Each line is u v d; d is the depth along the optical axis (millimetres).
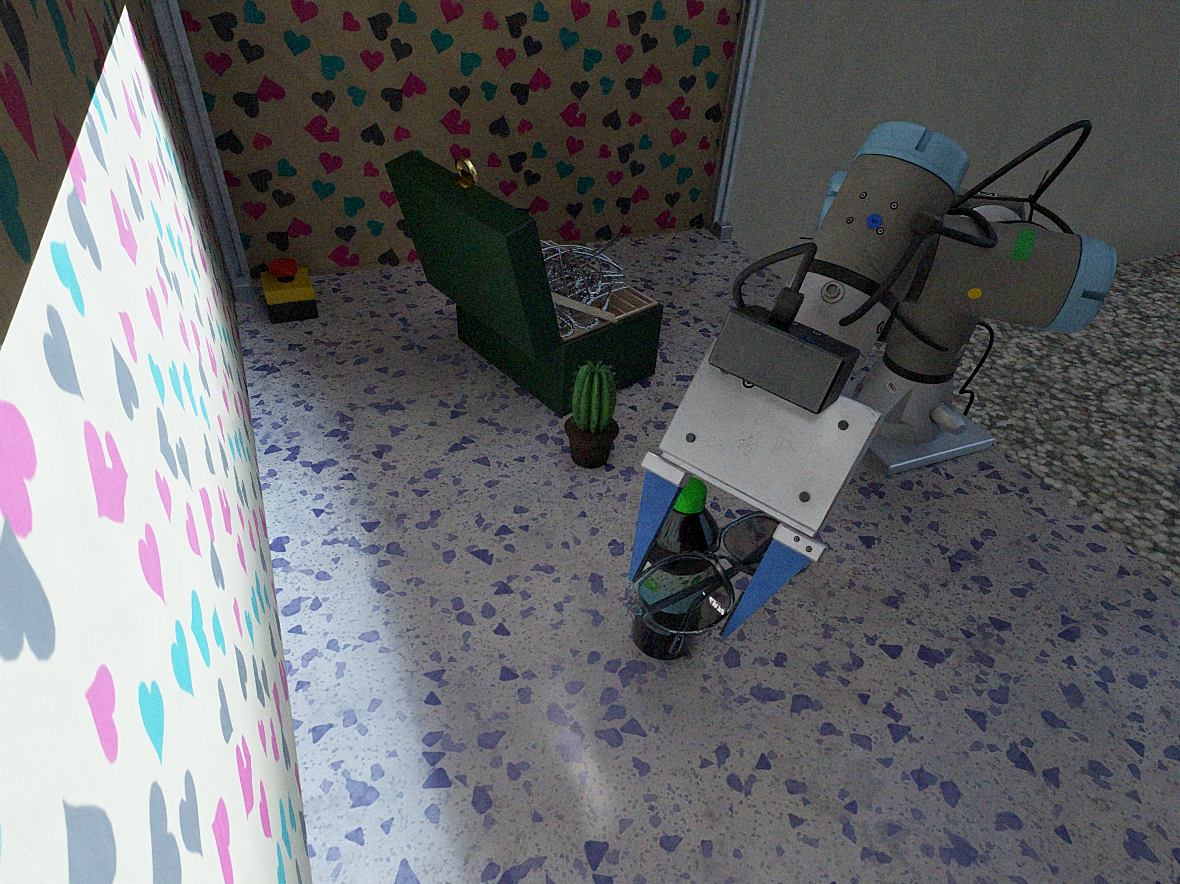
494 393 1052
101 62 462
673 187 1450
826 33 2194
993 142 2736
